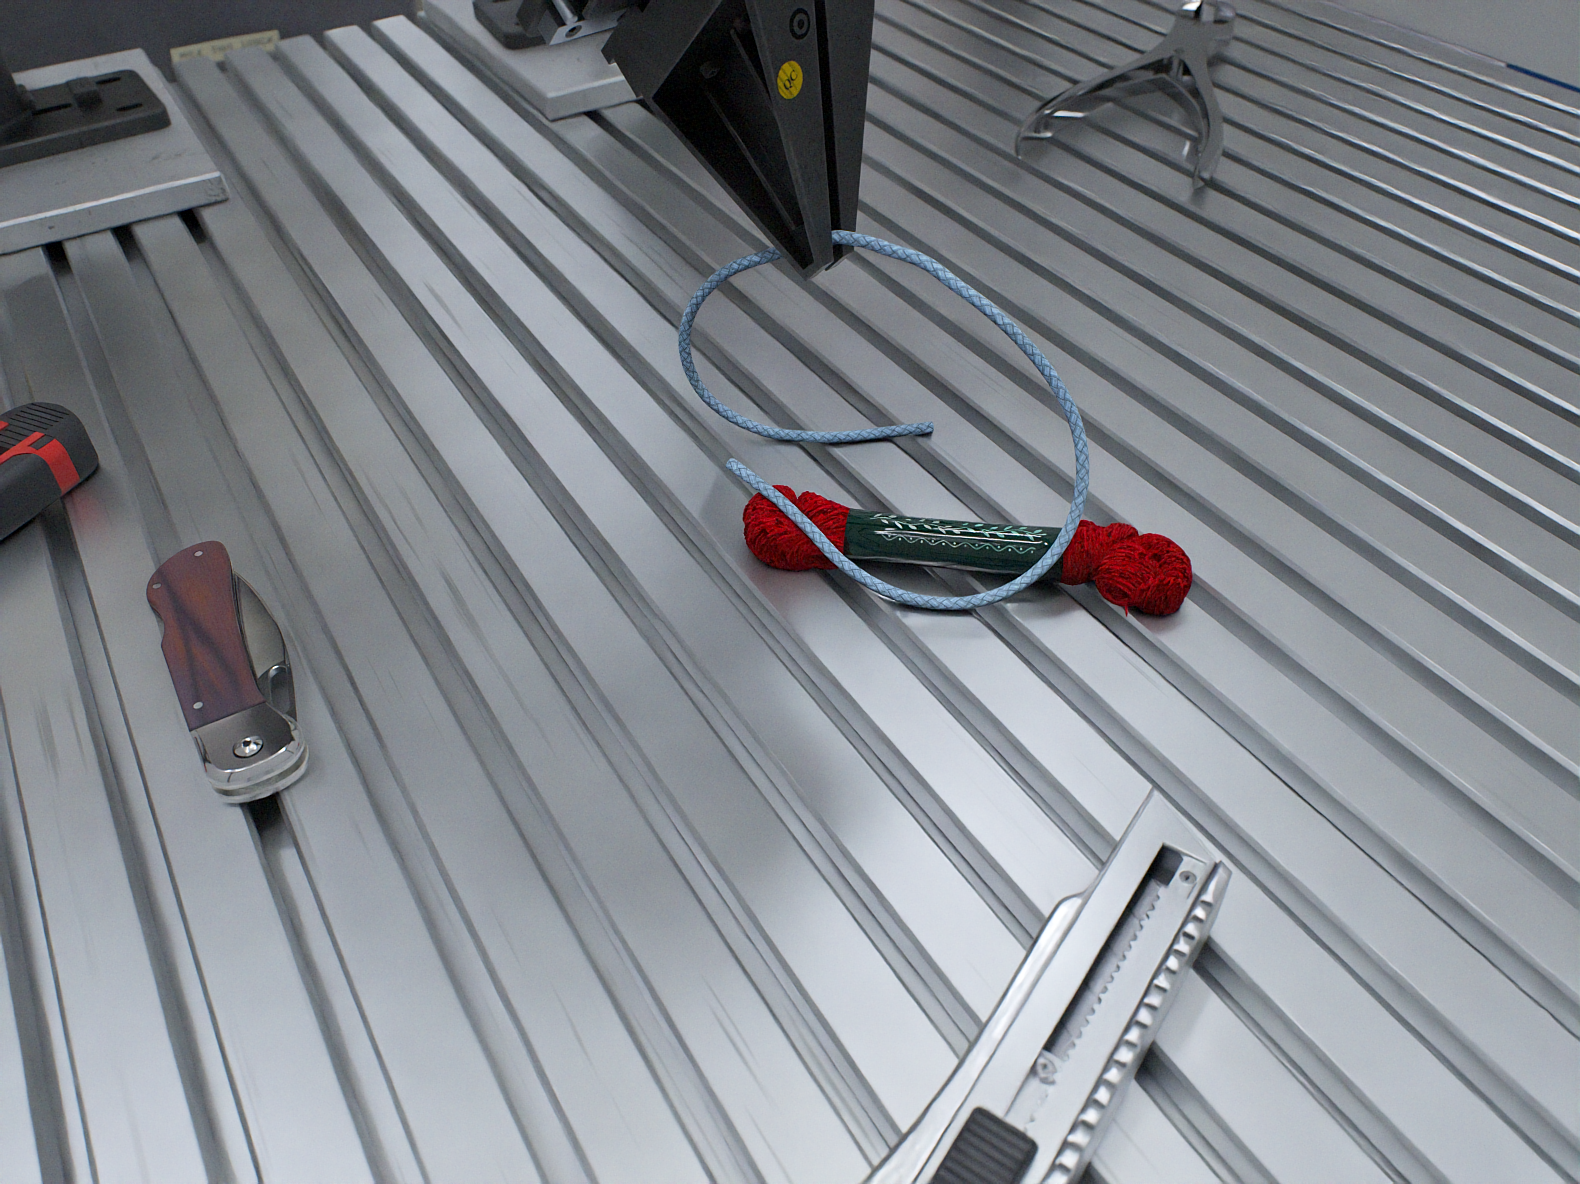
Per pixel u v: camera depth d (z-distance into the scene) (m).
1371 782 0.364
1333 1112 0.306
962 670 0.400
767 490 0.432
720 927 0.347
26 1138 0.296
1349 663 0.398
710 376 0.526
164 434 0.504
